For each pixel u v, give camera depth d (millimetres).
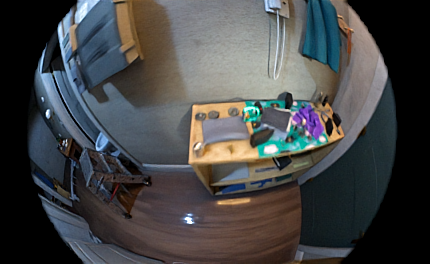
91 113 533
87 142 1081
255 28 297
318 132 409
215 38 343
